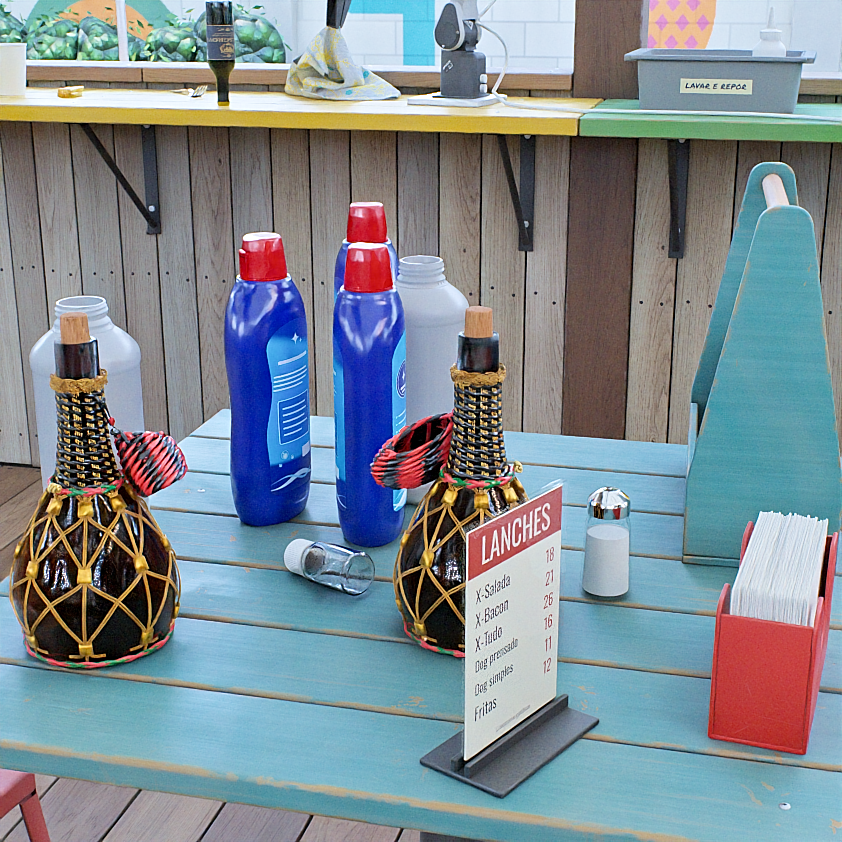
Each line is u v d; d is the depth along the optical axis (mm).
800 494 1114
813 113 2581
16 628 1043
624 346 3031
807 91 2771
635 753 876
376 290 1134
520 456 1406
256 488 1211
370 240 1331
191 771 861
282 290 1179
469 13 2728
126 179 3215
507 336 3101
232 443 1214
